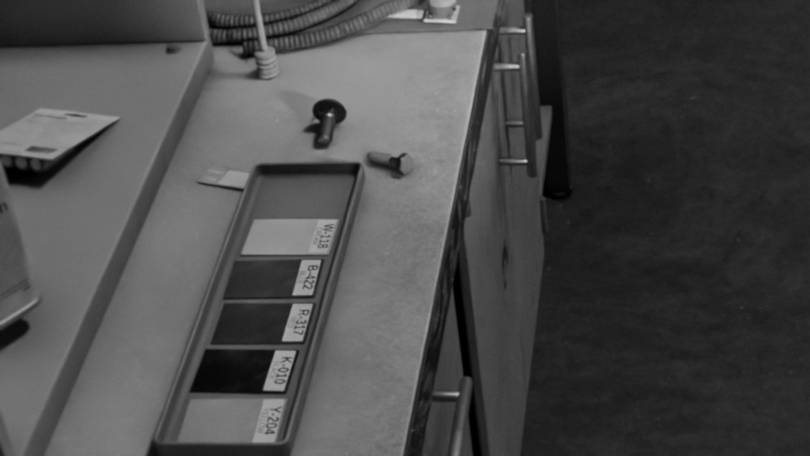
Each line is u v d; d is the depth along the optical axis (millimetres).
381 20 1765
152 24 1708
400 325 1366
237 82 1700
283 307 1392
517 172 2278
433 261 1429
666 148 3155
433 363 1365
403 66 1690
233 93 1684
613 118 3256
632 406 2608
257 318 1384
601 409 2611
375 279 1418
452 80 1658
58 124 1596
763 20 3486
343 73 1692
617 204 3032
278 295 1406
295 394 1307
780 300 2771
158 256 1478
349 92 1662
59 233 1468
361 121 1617
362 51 1722
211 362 1346
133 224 1489
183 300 1424
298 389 1290
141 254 1483
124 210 1486
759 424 2546
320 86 1677
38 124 1597
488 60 1720
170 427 1290
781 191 3009
